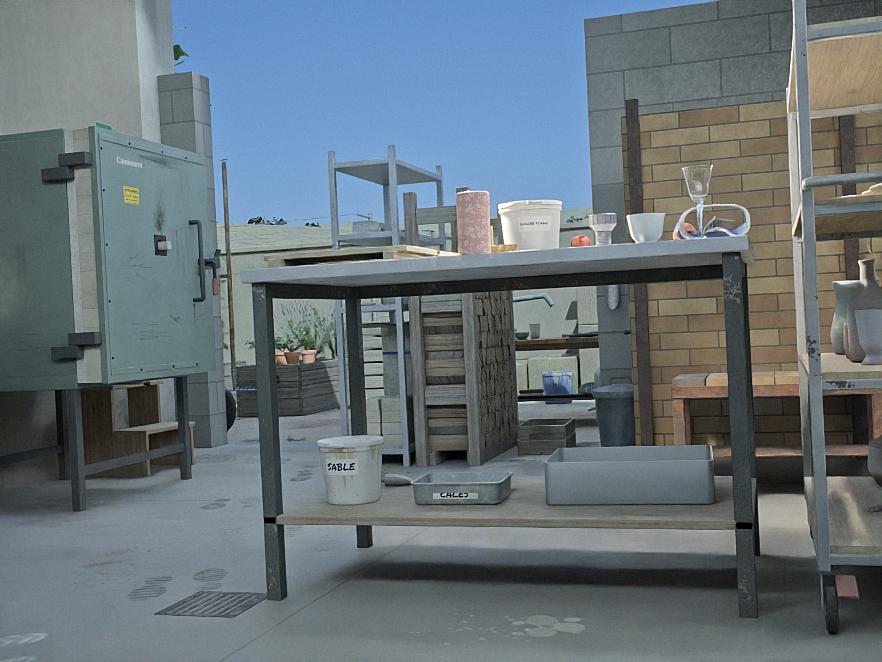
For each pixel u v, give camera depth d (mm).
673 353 4244
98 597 2855
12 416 5126
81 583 3029
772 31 5413
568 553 3099
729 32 5475
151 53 6433
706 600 2531
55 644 2435
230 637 2417
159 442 5705
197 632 2471
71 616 2674
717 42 5494
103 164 4272
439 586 2785
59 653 2364
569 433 5447
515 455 5376
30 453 5060
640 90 5617
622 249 2418
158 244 4630
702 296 4205
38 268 4329
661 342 4257
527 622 2418
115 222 4339
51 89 5517
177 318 4757
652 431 4247
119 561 3299
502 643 2271
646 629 2322
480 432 5058
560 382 8444
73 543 3631
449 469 4983
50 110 5501
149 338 4537
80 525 3975
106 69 5985
